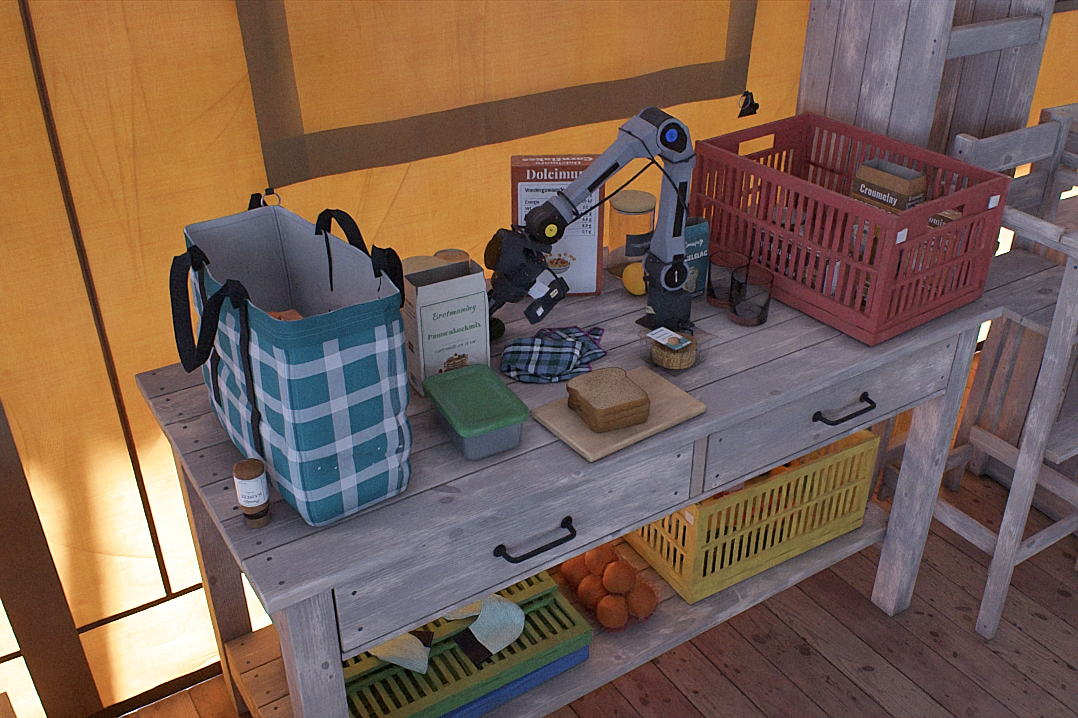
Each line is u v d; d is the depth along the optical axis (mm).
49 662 2093
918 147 2159
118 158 1737
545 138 2211
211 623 2288
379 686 1938
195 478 1606
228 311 1441
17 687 2080
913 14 2191
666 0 2213
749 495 2180
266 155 1863
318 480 1443
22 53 1583
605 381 1738
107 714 2237
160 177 1791
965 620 2539
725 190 2296
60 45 1609
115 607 2129
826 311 2039
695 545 2159
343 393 1406
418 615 1584
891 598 2524
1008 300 2286
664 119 1791
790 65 2525
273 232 1680
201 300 1572
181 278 1483
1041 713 2289
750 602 2275
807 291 2060
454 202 2151
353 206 2023
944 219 2071
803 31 2498
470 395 1692
